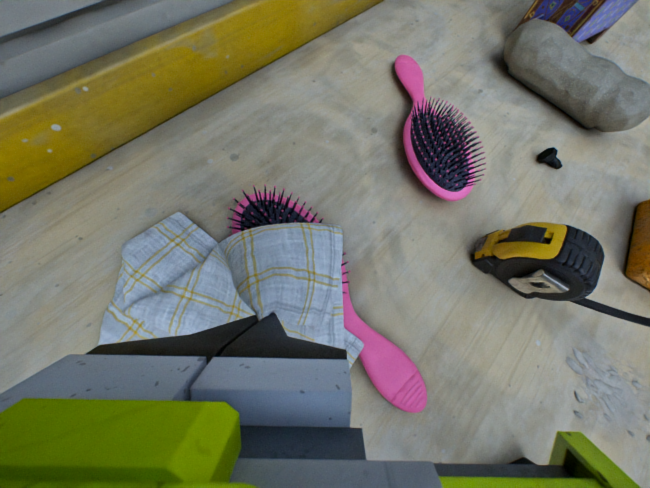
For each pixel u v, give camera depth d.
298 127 0.263
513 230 0.201
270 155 0.247
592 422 0.197
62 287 0.186
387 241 0.230
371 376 0.178
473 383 0.197
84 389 0.052
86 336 0.178
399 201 0.247
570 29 0.302
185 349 0.071
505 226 0.251
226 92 0.268
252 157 0.244
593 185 0.284
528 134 0.300
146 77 0.207
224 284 0.183
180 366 0.060
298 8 0.266
